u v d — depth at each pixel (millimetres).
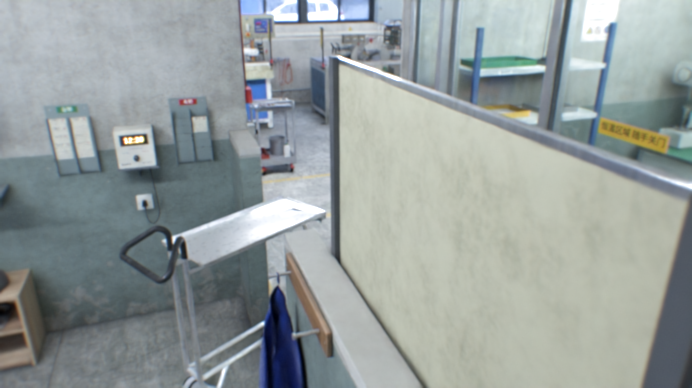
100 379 2871
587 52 3904
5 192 2916
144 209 3204
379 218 1324
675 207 532
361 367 1198
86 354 3067
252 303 3193
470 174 889
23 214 2986
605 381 653
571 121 4082
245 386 2811
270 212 2749
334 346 1358
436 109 974
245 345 3132
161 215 3252
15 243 3026
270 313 1692
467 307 955
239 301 3571
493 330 881
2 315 2896
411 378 1164
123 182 3106
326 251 1725
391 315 1327
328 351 1369
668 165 4099
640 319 590
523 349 807
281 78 9561
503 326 851
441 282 1041
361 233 1473
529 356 795
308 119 8541
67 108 2865
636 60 4085
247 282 3230
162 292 3434
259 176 2922
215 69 3057
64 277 3187
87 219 3112
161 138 3091
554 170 692
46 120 2817
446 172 967
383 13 9645
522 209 766
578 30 3809
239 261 3543
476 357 946
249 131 3273
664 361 544
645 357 591
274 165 6318
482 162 850
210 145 3178
